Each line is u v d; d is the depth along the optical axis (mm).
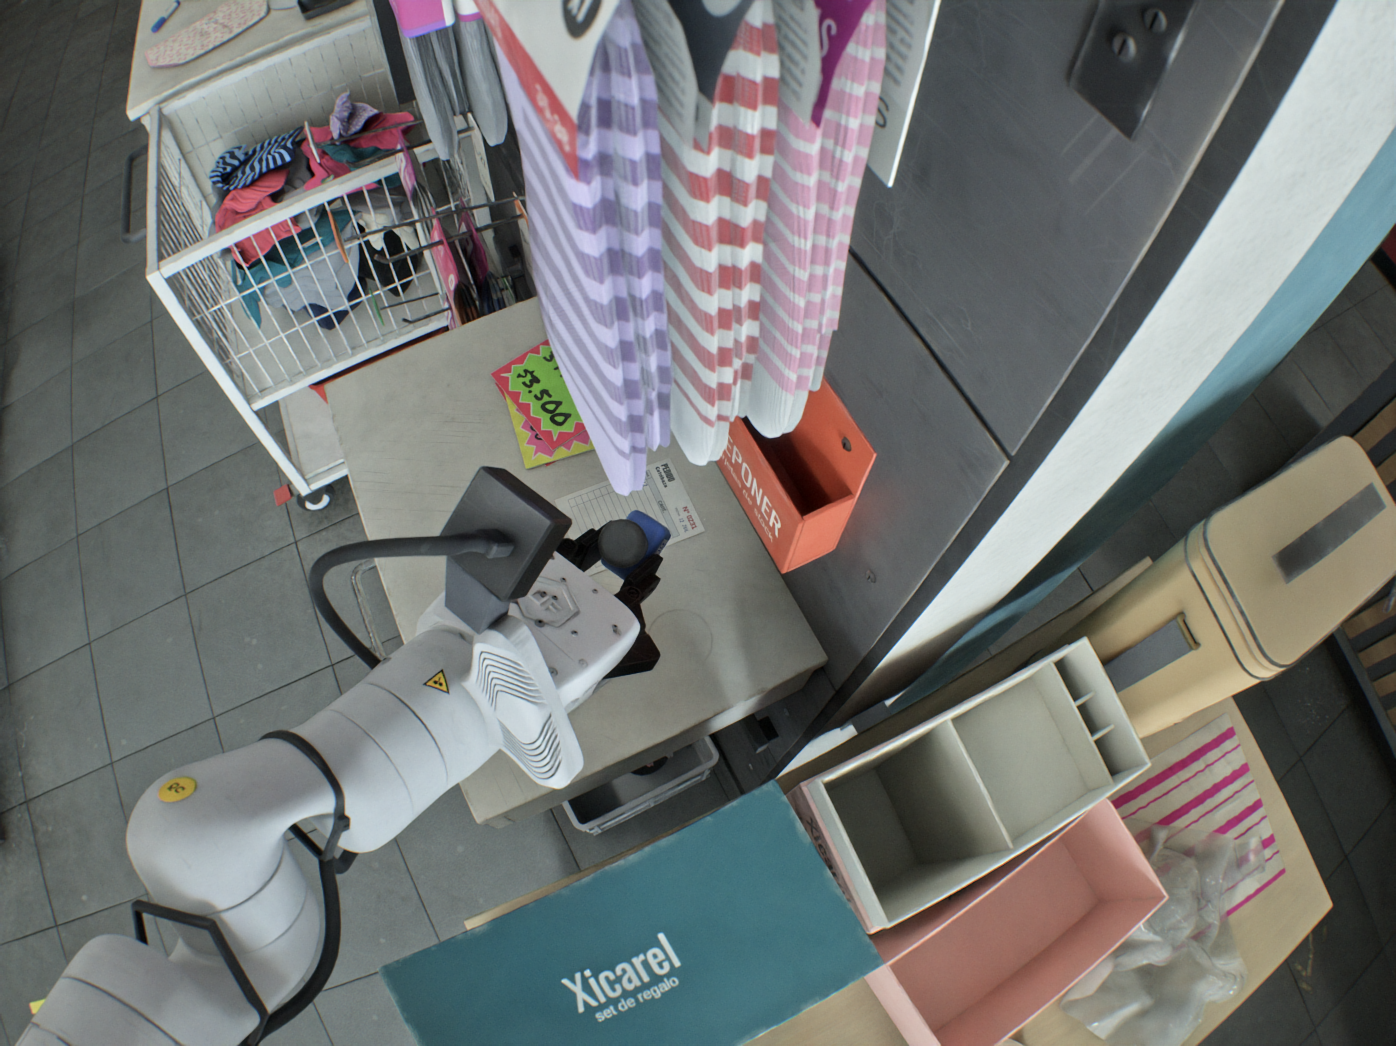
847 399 430
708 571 669
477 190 1149
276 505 1678
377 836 339
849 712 743
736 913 387
